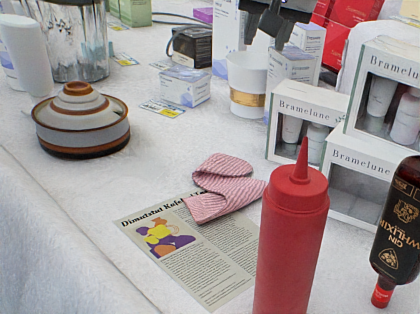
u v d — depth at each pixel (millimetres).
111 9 1059
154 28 1042
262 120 748
